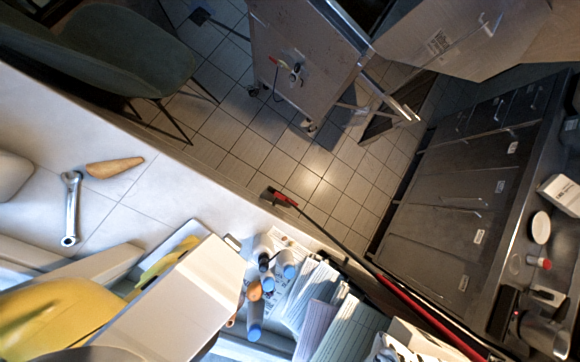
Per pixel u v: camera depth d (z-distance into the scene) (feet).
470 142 4.160
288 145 4.506
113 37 2.229
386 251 4.514
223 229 1.574
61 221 1.246
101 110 2.455
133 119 3.513
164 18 3.071
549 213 2.860
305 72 2.653
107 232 1.324
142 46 2.332
